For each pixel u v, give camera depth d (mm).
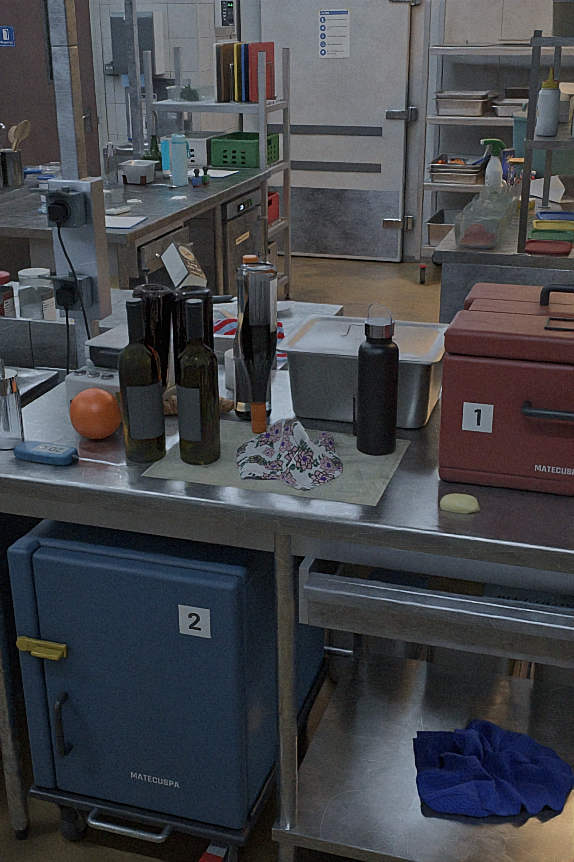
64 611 1999
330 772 2206
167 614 1926
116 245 4242
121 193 5069
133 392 1890
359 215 7350
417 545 1706
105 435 2038
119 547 1987
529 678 2748
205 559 1941
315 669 2504
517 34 6702
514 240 3755
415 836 2035
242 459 1943
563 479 1789
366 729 2336
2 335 2669
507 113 6377
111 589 1945
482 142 4282
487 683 2491
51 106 7090
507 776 2164
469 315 1830
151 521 1895
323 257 7579
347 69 7018
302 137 7275
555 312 1845
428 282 6897
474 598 1698
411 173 7219
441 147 7096
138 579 1918
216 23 6834
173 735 2028
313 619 1795
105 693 2042
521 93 6592
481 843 2017
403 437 2058
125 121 6969
